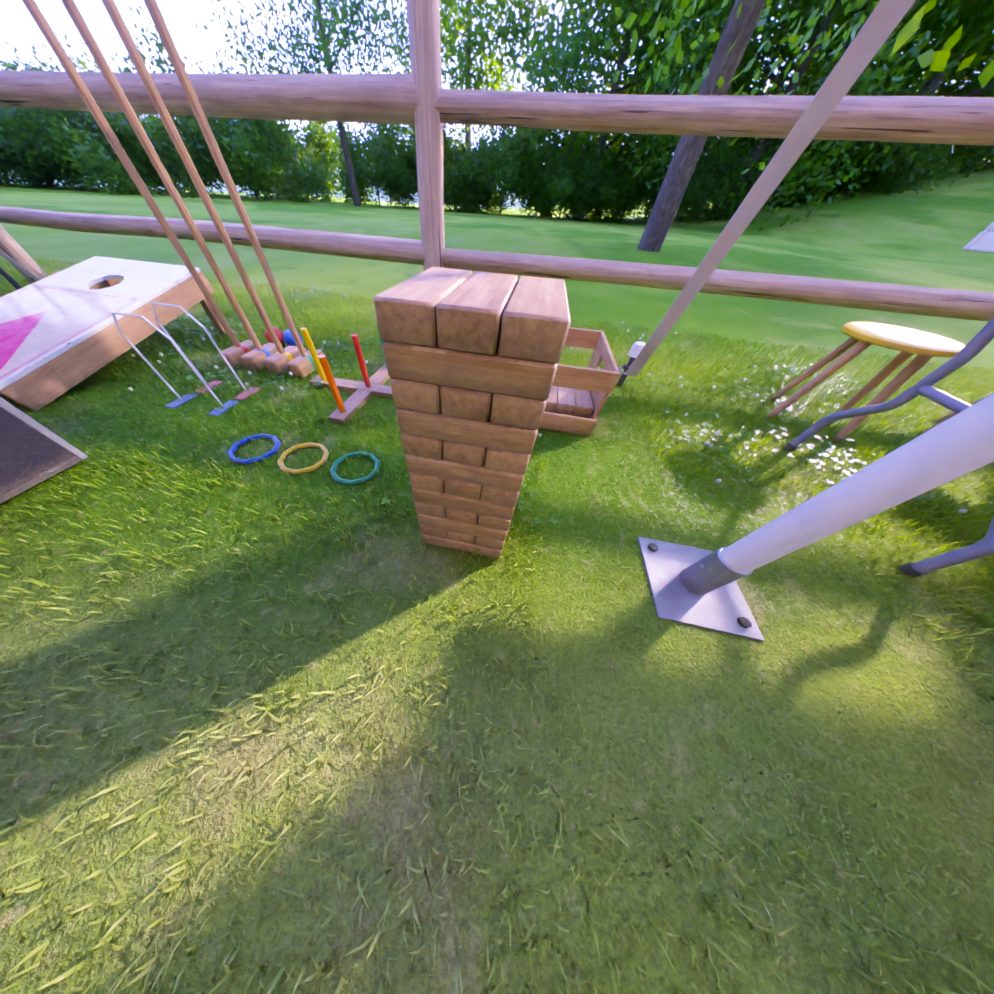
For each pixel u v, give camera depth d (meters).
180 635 0.448
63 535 0.561
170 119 0.654
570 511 0.672
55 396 0.873
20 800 0.323
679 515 0.680
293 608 0.485
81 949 0.263
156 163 0.716
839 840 0.332
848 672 0.458
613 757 0.373
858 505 0.315
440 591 0.519
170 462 0.721
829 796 0.358
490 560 0.569
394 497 0.675
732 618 0.506
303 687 0.409
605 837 0.325
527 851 0.312
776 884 0.308
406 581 0.529
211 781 0.340
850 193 15.257
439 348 0.260
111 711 0.380
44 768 0.341
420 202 1.108
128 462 0.713
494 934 0.279
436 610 0.489
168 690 0.399
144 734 0.366
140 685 0.394
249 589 0.504
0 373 0.797
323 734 0.374
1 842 0.302
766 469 0.823
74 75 0.629
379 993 0.251
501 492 0.400
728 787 0.359
